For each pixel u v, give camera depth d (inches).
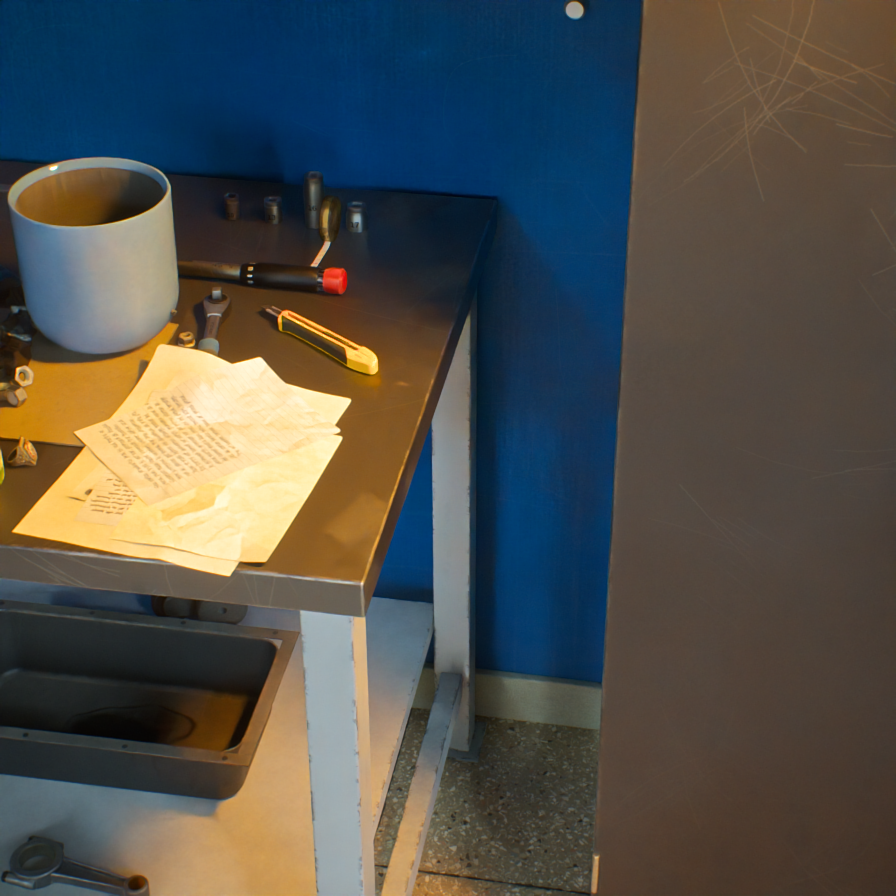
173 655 90.73
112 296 70.48
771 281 66.18
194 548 62.51
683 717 78.44
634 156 64.43
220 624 90.19
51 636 91.51
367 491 65.46
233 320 75.79
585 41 81.05
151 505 64.55
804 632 74.75
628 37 80.60
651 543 73.64
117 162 73.68
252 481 65.84
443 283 78.42
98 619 90.64
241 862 82.10
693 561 73.76
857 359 67.34
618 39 80.73
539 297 88.64
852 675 75.54
